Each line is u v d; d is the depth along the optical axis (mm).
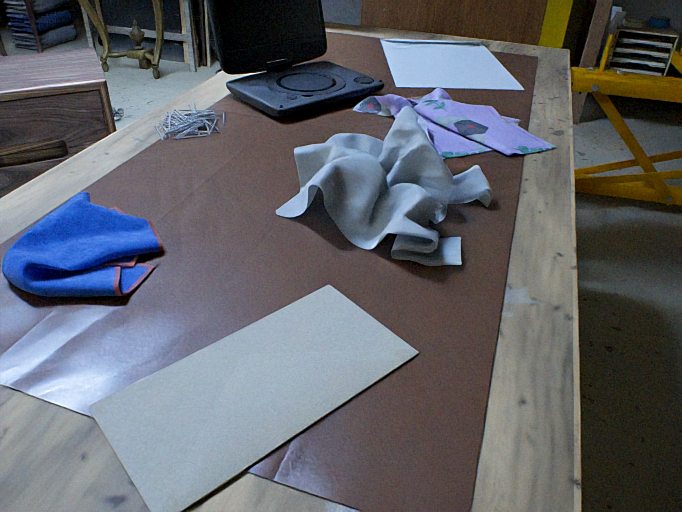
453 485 337
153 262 516
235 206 605
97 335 435
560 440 367
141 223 549
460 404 388
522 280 511
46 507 318
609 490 1096
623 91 1800
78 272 493
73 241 512
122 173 662
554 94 951
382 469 345
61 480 333
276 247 542
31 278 463
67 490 327
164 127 783
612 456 1162
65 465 341
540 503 329
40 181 643
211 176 661
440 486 336
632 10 2912
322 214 596
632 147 1910
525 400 395
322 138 762
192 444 354
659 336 1473
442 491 333
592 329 1490
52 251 499
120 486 331
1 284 483
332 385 397
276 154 716
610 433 1210
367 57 1098
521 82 996
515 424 377
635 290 1636
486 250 548
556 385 407
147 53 3156
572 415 384
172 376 400
